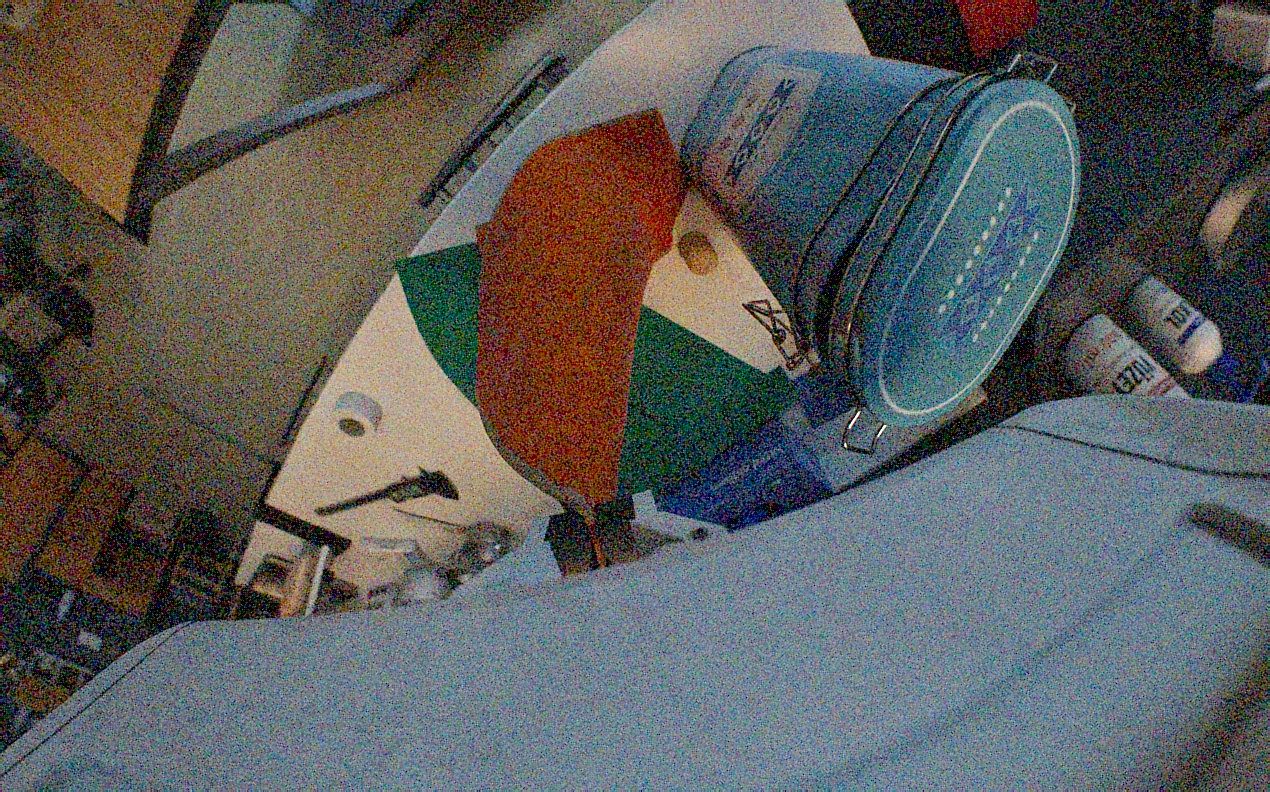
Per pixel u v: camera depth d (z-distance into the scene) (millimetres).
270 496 425
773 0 180
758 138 156
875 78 104
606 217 173
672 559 52
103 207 172
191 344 1127
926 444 444
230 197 850
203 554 1805
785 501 443
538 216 164
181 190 775
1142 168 327
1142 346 282
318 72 718
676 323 336
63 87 102
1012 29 520
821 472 460
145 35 114
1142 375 209
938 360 108
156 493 1697
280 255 1019
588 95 212
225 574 1964
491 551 529
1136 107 345
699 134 215
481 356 175
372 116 836
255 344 1204
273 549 525
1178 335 203
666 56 201
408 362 323
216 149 278
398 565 542
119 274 847
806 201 122
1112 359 235
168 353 1119
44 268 677
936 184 79
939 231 84
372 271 1133
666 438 428
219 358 1202
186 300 1009
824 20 189
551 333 131
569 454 108
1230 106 212
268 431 1505
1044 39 530
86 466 1419
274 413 1442
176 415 1332
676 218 275
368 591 636
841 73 118
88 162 145
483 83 848
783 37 196
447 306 293
